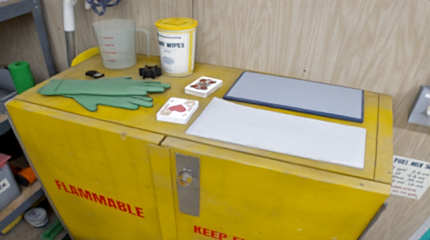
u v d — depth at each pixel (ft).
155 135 2.342
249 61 3.238
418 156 3.207
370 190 1.891
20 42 4.209
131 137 2.335
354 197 1.964
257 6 2.853
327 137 2.305
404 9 2.416
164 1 3.129
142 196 2.795
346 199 1.998
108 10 3.413
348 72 2.942
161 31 2.834
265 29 2.968
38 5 3.500
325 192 2.022
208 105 2.611
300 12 2.753
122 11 3.363
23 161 4.942
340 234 2.234
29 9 3.417
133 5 3.273
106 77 3.104
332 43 2.827
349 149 2.186
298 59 3.042
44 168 3.146
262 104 2.671
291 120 2.481
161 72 3.206
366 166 2.064
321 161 2.108
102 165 2.707
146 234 3.263
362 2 2.509
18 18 3.942
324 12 2.678
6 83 4.097
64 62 4.146
